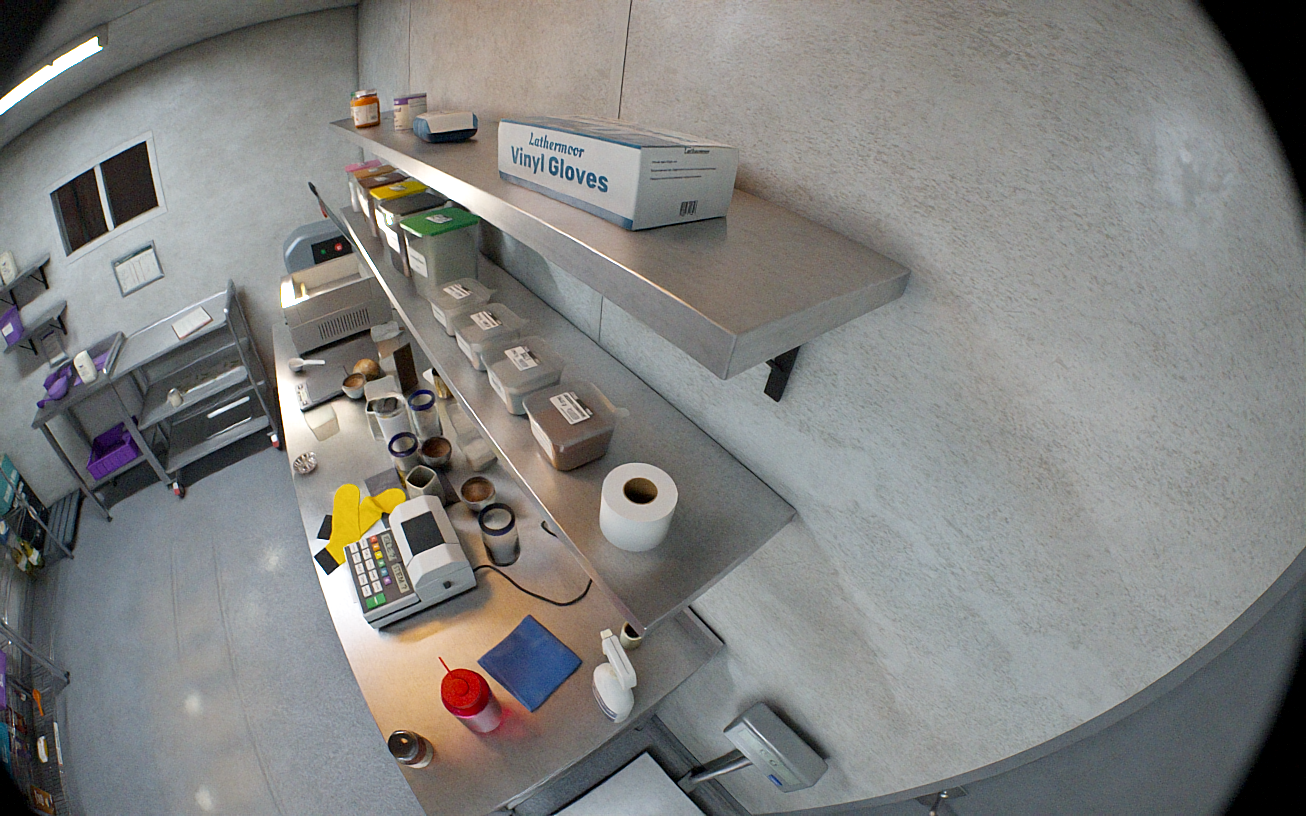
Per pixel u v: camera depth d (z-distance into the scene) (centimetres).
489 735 74.9
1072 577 30.8
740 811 127.0
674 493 53.5
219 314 176.2
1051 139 21.1
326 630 161.1
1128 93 13.2
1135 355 21.6
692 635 95.6
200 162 145.0
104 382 131.3
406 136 70.9
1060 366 28.1
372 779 120.8
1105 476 26.4
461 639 89.2
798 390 54.3
